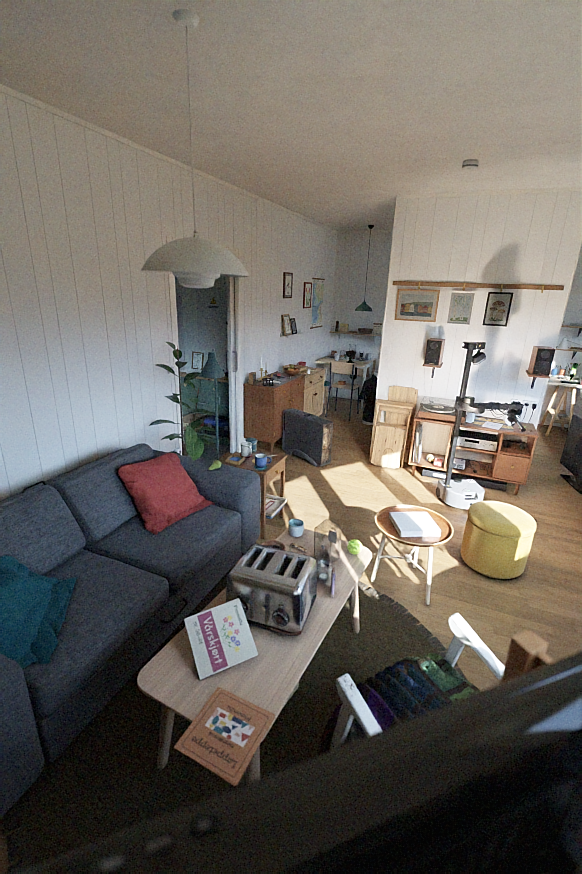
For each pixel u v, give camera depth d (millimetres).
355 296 6705
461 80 1771
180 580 2152
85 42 1588
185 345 5152
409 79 1778
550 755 456
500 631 2358
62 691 1549
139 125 2411
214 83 1875
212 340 4840
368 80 1799
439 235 3911
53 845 1398
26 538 1961
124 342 2922
